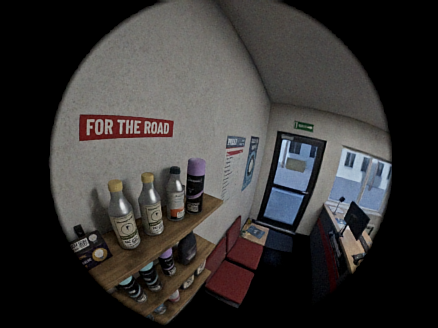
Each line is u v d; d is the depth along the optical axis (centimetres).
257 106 136.1
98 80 16.9
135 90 26.4
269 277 136.7
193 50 38.2
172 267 39.4
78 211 17.7
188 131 49.9
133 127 29.2
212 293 110.1
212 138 67.4
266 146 240.7
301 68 85.1
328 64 62.2
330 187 187.0
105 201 25.0
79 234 16.4
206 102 55.2
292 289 109.6
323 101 139.0
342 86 81.3
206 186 73.3
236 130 94.7
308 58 67.1
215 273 110.3
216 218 99.6
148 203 26.9
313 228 205.5
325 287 74.0
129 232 22.1
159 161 40.5
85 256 11.8
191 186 40.0
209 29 40.0
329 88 98.2
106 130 22.7
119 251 20.5
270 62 91.7
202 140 59.9
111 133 24.0
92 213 21.4
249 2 31.7
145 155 35.1
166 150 42.2
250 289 118.8
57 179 12.8
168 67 32.5
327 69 69.2
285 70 98.2
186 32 31.6
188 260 47.4
